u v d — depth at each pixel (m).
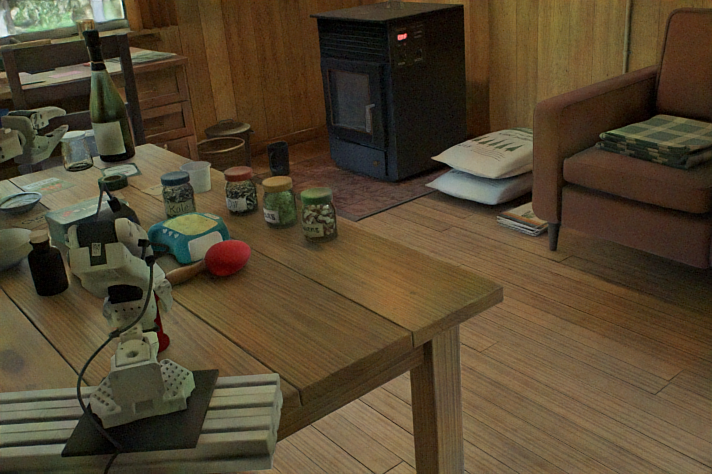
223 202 1.539
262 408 0.805
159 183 1.690
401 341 0.997
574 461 1.824
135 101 2.693
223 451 0.763
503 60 3.895
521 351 2.288
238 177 1.425
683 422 1.925
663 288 2.580
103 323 1.098
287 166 3.996
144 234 0.854
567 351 2.268
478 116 4.158
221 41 4.118
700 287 2.565
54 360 1.012
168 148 3.412
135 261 0.758
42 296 1.197
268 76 4.365
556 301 2.558
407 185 3.722
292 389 0.905
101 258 0.708
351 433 1.989
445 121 3.825
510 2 3.745
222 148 3.863
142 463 0.774
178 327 1.069
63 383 0.957
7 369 1.000
